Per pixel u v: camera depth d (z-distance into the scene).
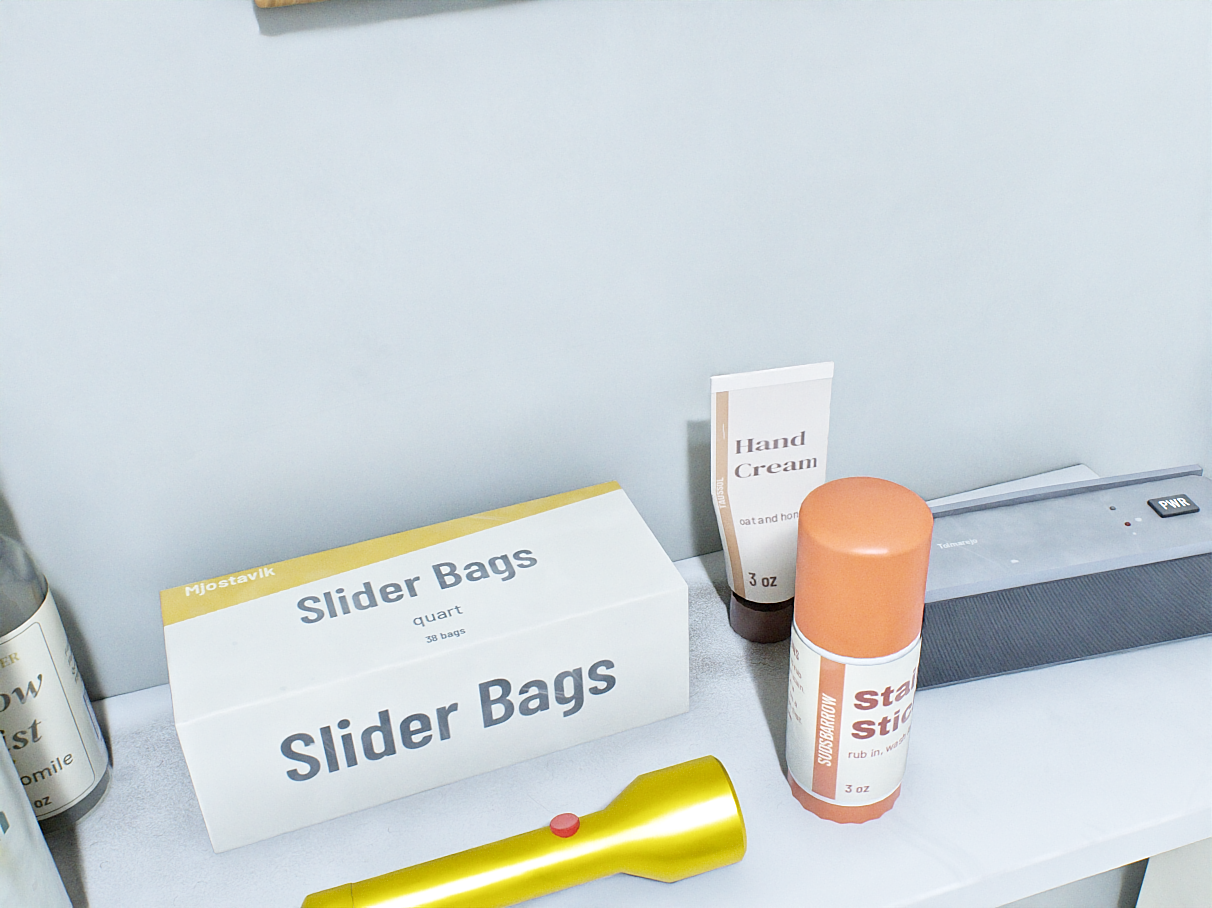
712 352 0.588
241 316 0.508
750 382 0.529
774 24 0.516
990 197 0.593
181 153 0.469
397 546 0.546
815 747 0.485
